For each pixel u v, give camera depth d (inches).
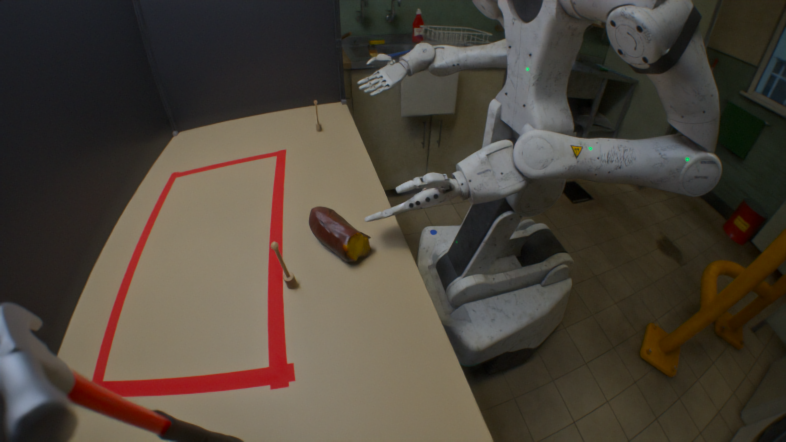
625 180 15.81
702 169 12.42
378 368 14.94
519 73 20.54
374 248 21.78
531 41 17.70
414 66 36.29
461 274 34.39
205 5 29.39
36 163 12.92
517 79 21.09
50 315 12.55
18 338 2.74
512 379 40.32
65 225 15.80
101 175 21.26
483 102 61.11
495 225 28.87
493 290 35.62
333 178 28.72
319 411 12.95
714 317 28.99
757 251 57.35
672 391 33.89
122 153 25.12
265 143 34.87
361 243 20.15
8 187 10.30
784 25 36.33
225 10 30.89
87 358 12.66
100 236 20.29
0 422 6.28
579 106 95.45
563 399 36.84
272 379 14.05
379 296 18.60
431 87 53.31
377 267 20.42
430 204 19.41
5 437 6.19
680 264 56.13
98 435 9.37
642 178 15.05
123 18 23.09
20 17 9.52
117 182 23.95
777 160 48.38
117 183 23.94
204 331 15.82
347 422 12.60
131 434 10.06
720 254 57.70
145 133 30.28
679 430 28.51
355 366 14.99
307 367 14.78
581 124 84.86
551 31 15.81
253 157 32.18
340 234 19.91
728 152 65.79
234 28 33.00
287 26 35.37
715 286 32.83
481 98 60.32
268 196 26.48
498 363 37.56
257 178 28.82
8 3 8.23
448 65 35.98
